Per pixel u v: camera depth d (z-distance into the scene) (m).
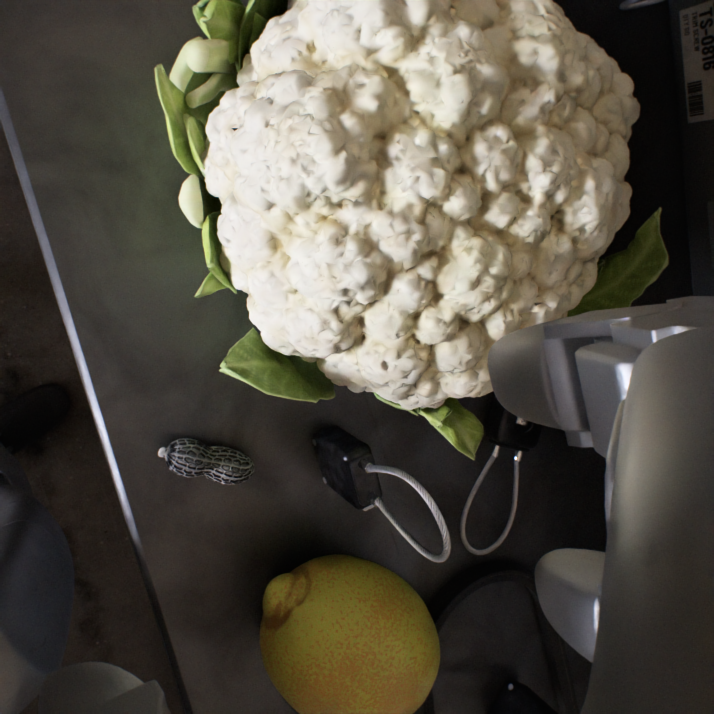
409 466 0.367
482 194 0.224
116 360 0.292
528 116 0.223
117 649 1.244
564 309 0.253
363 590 0.302
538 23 0.221
